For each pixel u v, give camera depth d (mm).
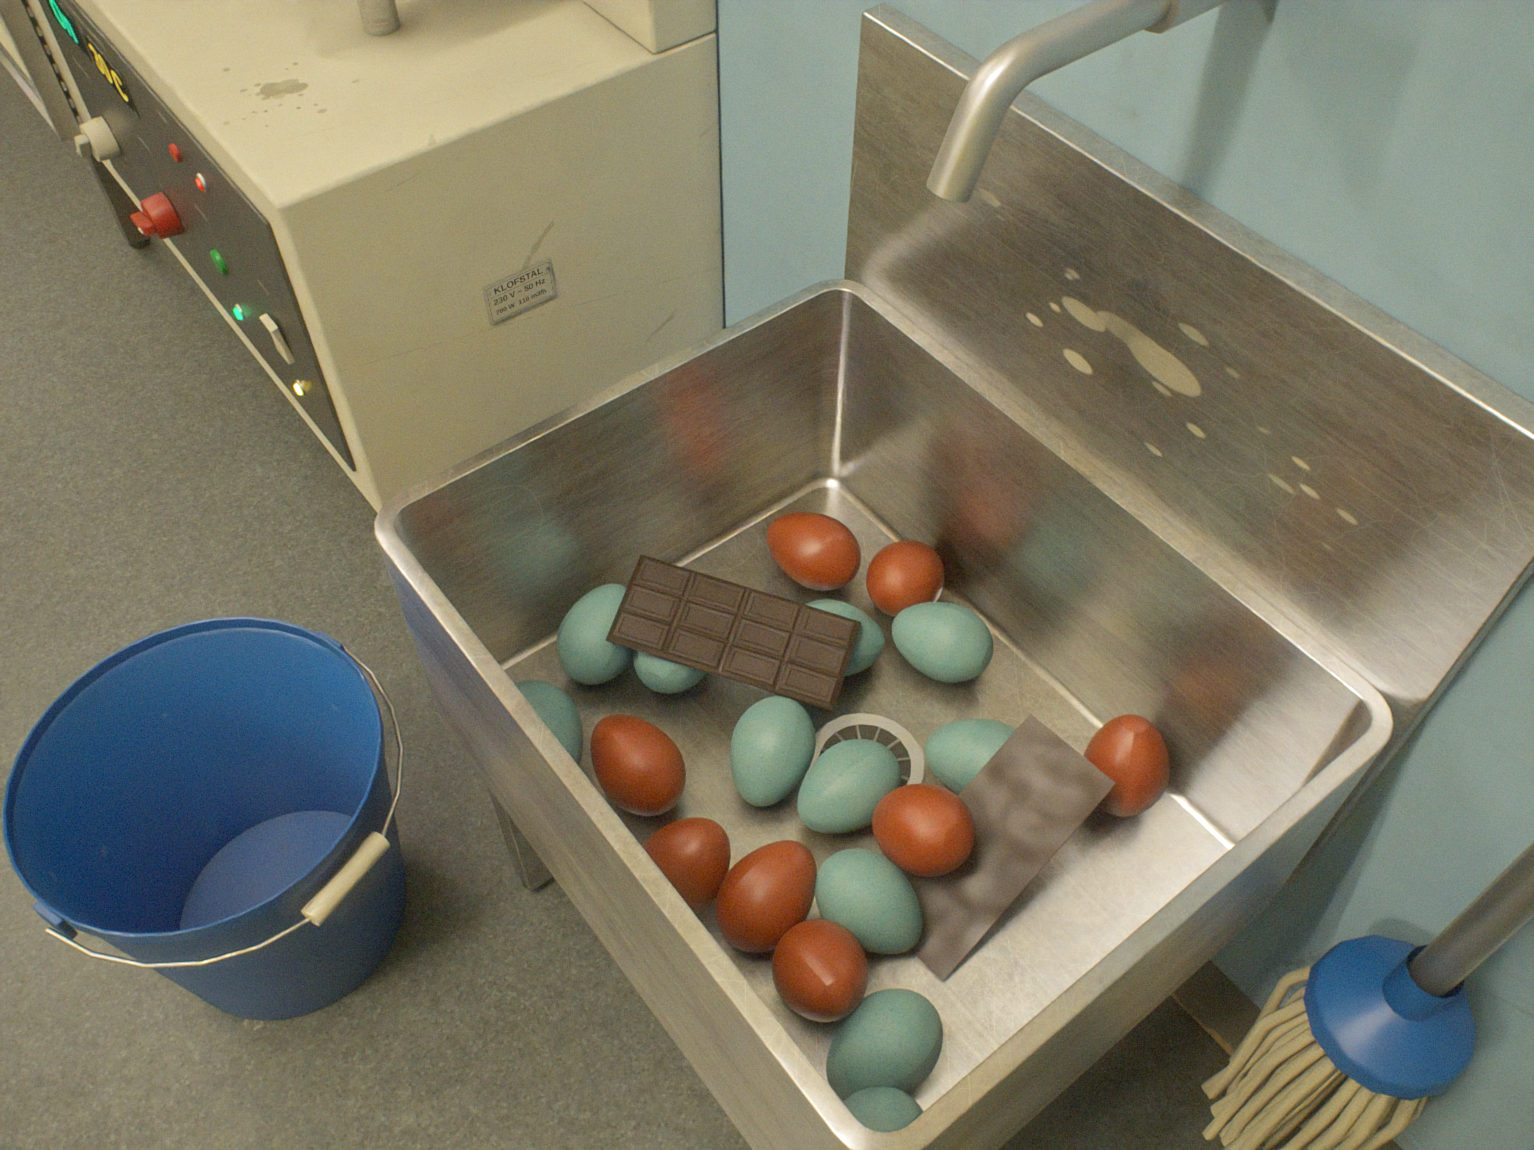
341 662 1070
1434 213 600
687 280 1147
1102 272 759
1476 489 627
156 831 1158
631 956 802
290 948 1012
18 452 1564
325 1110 1097
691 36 979
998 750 887
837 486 1117
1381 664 733
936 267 884
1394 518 675
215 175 943
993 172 792
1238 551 781
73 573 1451
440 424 1071
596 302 1094
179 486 1532
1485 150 566
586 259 1056
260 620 1079
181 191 1089
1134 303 750
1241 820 891
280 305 985
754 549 1074
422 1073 1116
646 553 1030
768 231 1079
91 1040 1131
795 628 948
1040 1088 727
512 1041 1133
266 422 1598
